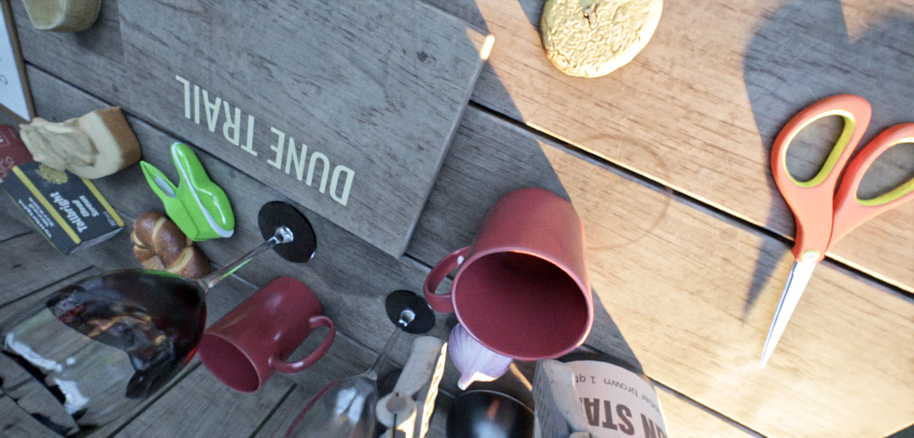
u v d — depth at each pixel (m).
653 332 0.277
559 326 0.214
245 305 0.348
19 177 0.396
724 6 0.183
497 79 0.234
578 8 0.194
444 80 0.228
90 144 0.352
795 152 0.199
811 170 0.200
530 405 0.359
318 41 0.245
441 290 0.331
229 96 0.291
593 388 0.269
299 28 0.245
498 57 0.228
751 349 0.257
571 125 0.232
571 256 0.182
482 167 0.265
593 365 0.289
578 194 0.250
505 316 0.237
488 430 0.318
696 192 0.225
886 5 0.165
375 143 0.265
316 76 0.257
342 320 0.399
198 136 0.323
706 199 0.225
